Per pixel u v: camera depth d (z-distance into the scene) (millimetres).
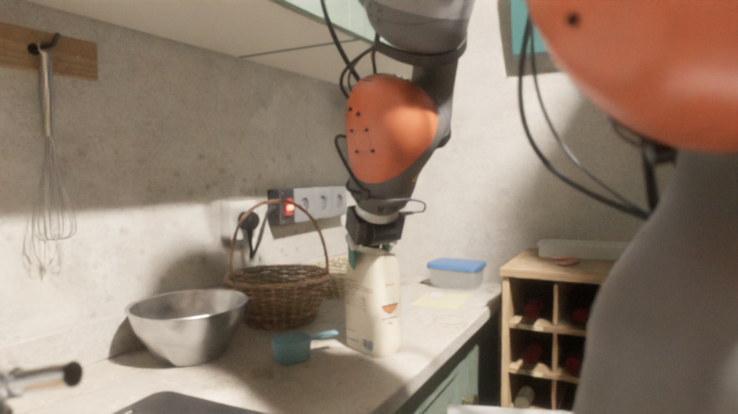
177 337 752
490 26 1338
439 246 1444
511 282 1079
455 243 1421
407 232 1487
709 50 207
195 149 1027
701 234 287
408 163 709
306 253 1379
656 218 332
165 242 966
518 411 552
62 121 787
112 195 865
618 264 327
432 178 1441
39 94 713
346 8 907
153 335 753
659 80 225
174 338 752
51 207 774
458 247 1418
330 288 1284
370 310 821
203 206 1049
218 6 766
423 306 1131
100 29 839
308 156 1378
